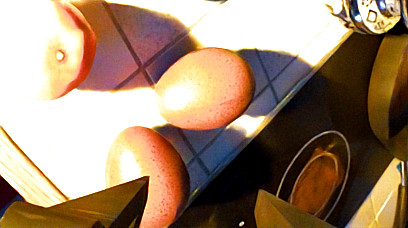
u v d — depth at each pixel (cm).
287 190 46.1
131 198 12.1
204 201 36.8
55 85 20.5
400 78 59.9
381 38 54.2
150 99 31.1
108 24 27.2
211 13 33.7
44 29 19.5
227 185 38.6
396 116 62.3
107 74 27.9
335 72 47.8
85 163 27.9
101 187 29.3
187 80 28.0
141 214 14.1
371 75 53.7
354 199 59.6
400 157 58.6
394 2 33.8
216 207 38.2
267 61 39.8
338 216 57.1
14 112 23.4
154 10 29.6
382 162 63.8
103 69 27.6
